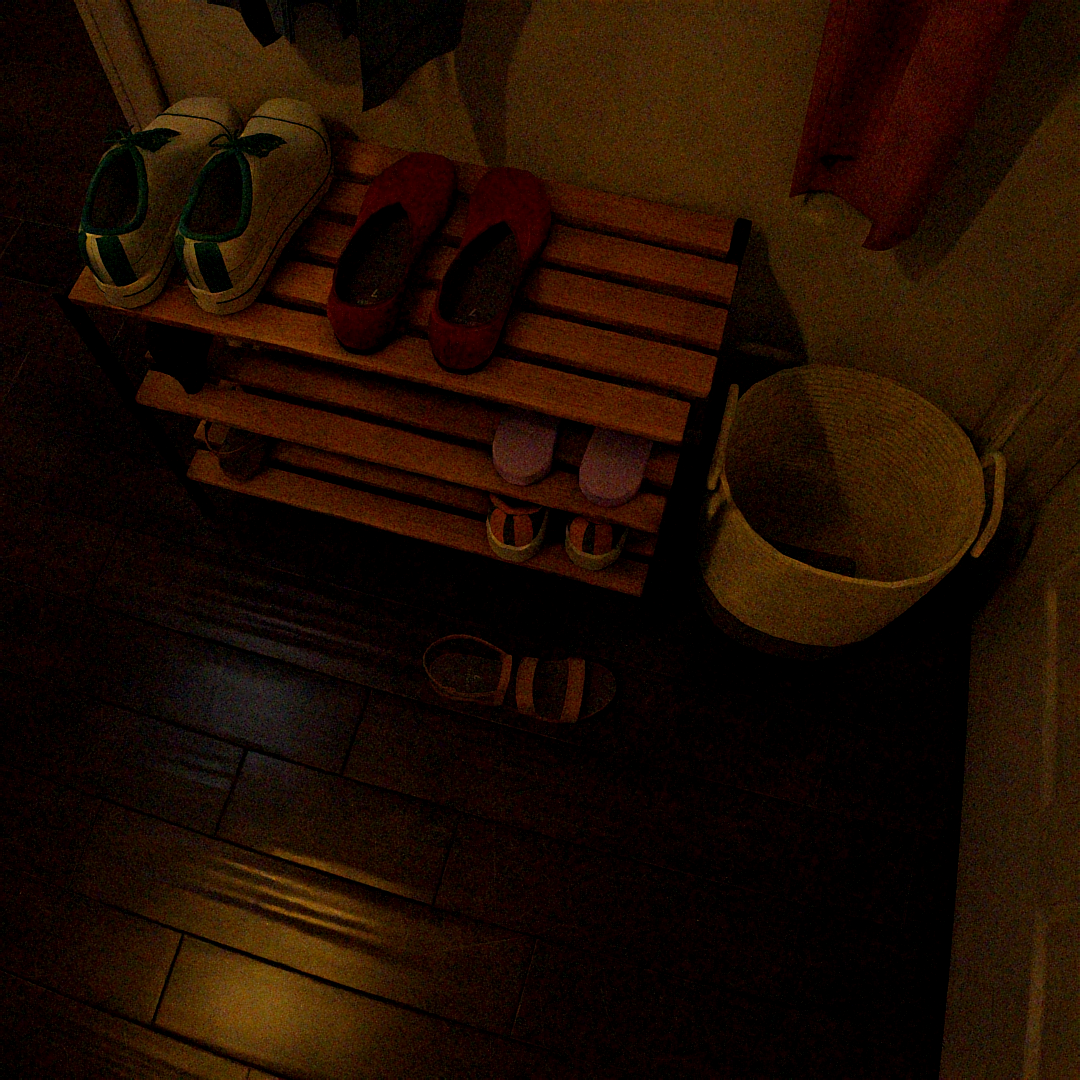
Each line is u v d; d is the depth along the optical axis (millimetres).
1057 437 1119
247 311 976
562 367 1104
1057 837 1009
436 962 1230
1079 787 1001
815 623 1212
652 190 1052
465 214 1027
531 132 1023
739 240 1032
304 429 1151
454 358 919
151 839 1284
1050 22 743
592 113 977
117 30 1004
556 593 1431
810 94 883
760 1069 1180
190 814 1299
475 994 1215
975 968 1137
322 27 960
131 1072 1166
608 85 939
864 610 1143
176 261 1002
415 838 1292
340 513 1329
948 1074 1135
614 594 1431
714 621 1404
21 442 1523
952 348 1141
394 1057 1183
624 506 1115
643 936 1245
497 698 1323
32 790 1306
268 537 1461
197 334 1088
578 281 993
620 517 1110
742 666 1390
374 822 1299
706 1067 1181
